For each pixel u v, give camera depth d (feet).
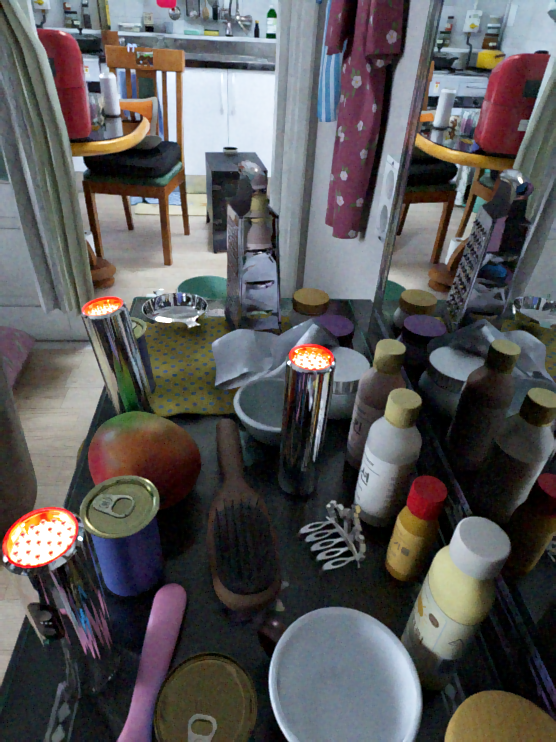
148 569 1.353
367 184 2.991
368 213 3.165
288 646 1.142
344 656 1.227
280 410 2.019
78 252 5.522
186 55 11.163
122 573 1.314
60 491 4.546
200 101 10.404
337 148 3.113
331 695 1.188
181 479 1.507
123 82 8.456
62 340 6.531
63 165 4.997
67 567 0.904
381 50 2.478
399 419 1.376
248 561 1.409
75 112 5.319
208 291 5.865
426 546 1.354
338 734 1.125
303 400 1.445
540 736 0.897
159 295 2.599
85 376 5.945
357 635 1.203
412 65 2.387
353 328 2.288
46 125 4.714
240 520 1.527
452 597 1.020
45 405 5.492
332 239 4.317
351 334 2.265
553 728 0.908
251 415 1.959
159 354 2.349
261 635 1.206
